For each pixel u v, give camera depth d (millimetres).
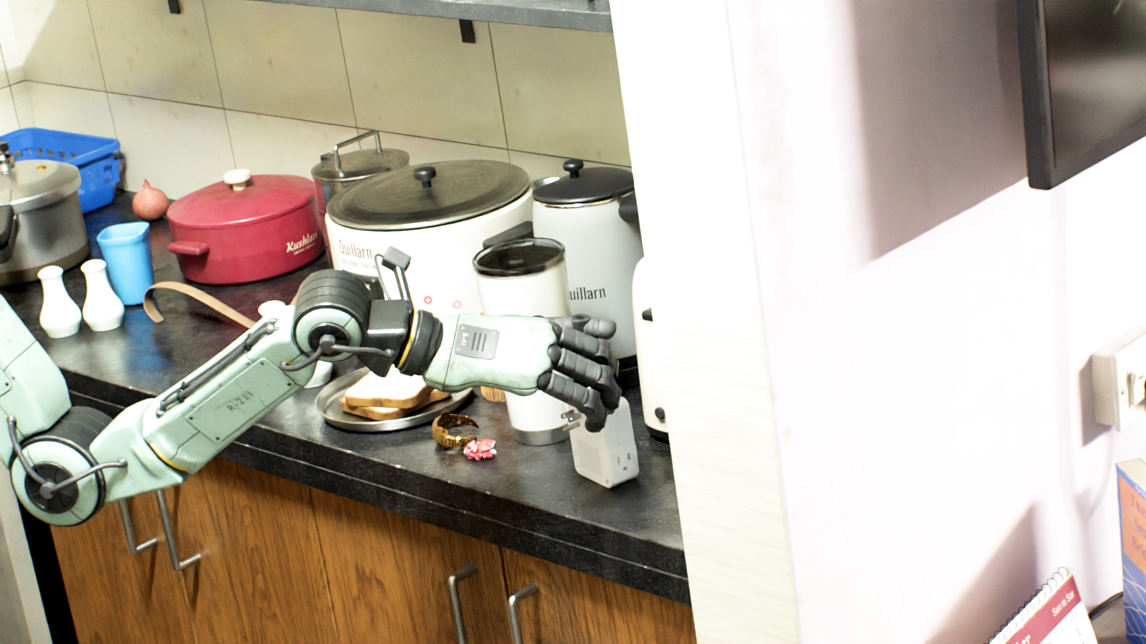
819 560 2036
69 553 3093
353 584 2628
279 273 3083
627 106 1948
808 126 1931
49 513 2272
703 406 2013
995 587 2254
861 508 2070
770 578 2031
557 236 2528
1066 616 2154
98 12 3491
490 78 2916
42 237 3205
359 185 2829
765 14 1869
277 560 2726
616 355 2552
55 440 2255
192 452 2243
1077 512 2346
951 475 2168
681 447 2053
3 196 3169
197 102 3391
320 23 3120
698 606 2114
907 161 2041
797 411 1980
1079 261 2276
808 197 1946
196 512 2819
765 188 1903
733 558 2056
